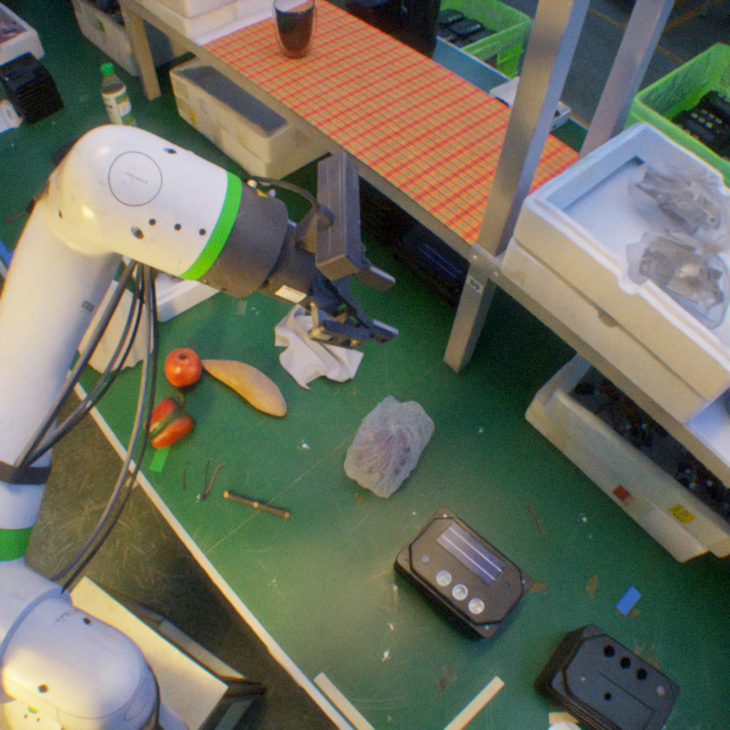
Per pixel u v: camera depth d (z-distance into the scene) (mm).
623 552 1026
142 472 1058
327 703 880
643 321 708
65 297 530
